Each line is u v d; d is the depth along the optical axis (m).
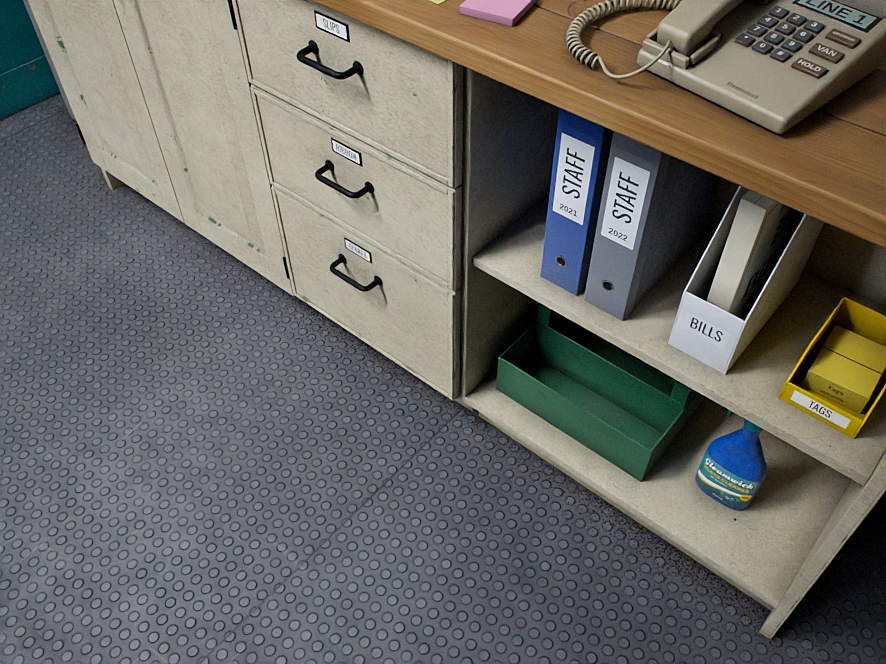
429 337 1.521
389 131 1.232
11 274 2.014
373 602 1.444
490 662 1.373
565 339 1.569
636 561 1.497
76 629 1.411
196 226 1.946
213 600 1.446
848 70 0.871
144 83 1.682
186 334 1.878
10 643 1.395
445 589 1.460
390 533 1.535
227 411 1.729
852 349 1.147
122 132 1.910
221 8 1.335
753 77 0.877
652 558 1.501
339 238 1.525
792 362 1.181
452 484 1.607
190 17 1.417
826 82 0.858
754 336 1.209
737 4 0.914
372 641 1.397
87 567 1.489
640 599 1.448
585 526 1.545
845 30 0.898
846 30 0.898
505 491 1.597
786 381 1.110
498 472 1.626
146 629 1.411
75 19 1.722
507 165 1.276
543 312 1.565
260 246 1.790
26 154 2.353
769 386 1.151
